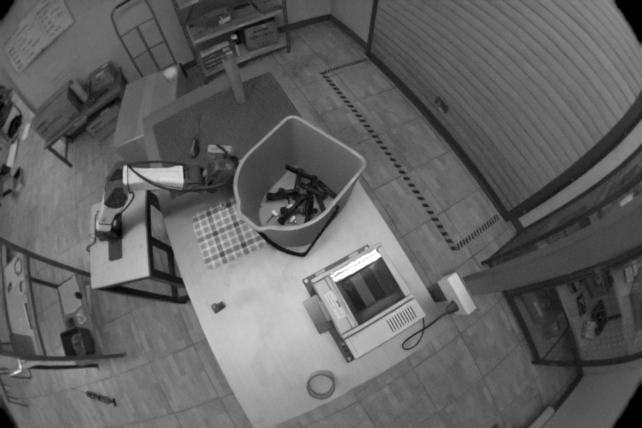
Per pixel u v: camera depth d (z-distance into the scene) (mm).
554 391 1302
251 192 885
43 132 1607
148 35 1928
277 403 759
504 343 1526
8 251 1784
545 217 1467
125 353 1529
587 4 425
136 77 2240
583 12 499
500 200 1842
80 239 1849
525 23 924
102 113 2032
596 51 582
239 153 1096
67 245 1828
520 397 1346
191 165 774
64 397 1297
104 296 1681
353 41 2626
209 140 1126
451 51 1575
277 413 746
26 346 707
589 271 836
